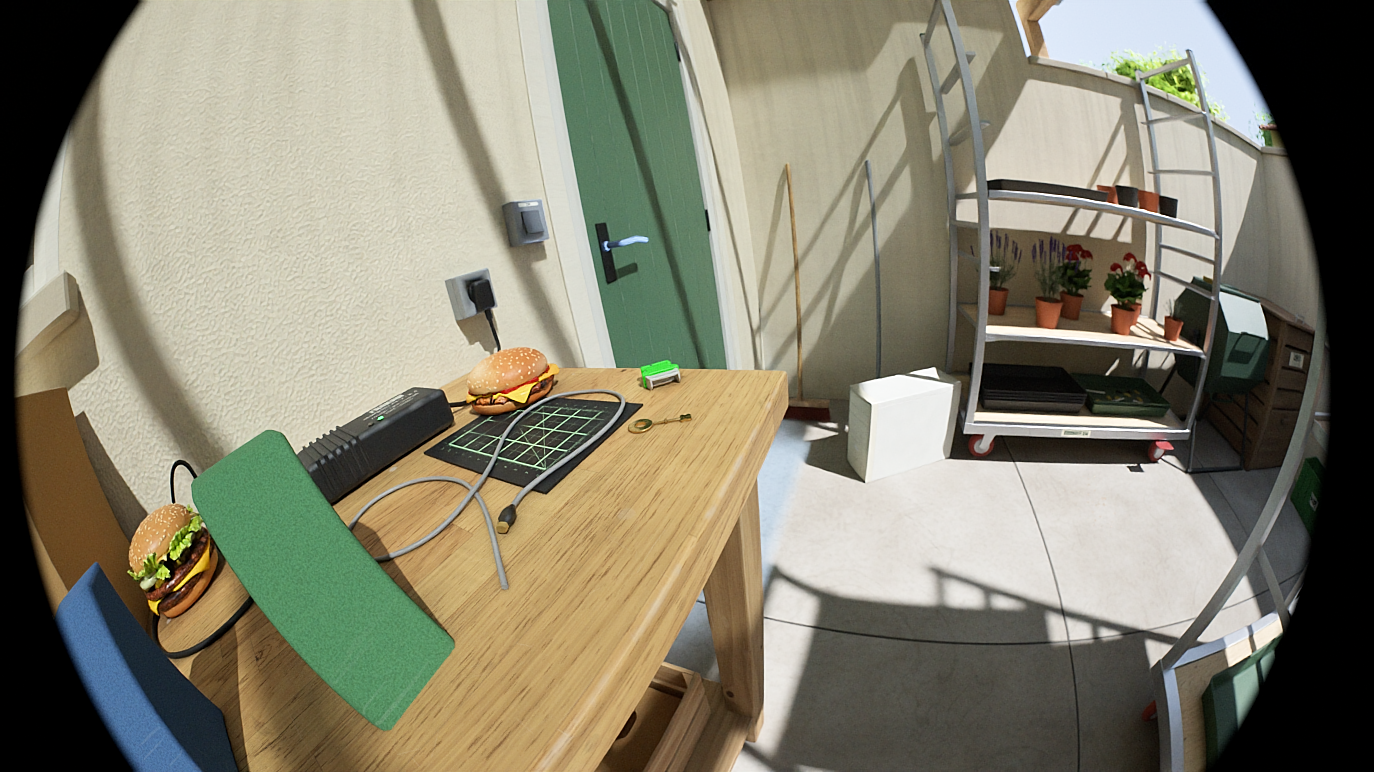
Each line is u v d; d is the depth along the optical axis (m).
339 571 0.117
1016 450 1.327
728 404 0.323
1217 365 0.503
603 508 0.224
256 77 0.187
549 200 0.712
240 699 0.074
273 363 0.311
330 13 0.234
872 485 1.409
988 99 1.089
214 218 0.207
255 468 0.104
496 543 0.200
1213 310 0.465
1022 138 1.087
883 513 1.257
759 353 2.136
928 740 0.527
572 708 0.111
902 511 1.238
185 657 0.073
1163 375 1.010
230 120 0.181
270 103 0.224
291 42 0.206
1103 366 1.253
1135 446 0.999
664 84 1.128
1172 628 0.314
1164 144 0.557
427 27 0.389
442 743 0.092
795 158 1.672
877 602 0.937
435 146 0.477
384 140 0.398
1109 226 0.991
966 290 1.549
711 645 0.939
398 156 0.425
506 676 0.124
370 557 0.132
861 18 1.174
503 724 0.104
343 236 0.378
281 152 0.266
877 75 1.297
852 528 1.233
